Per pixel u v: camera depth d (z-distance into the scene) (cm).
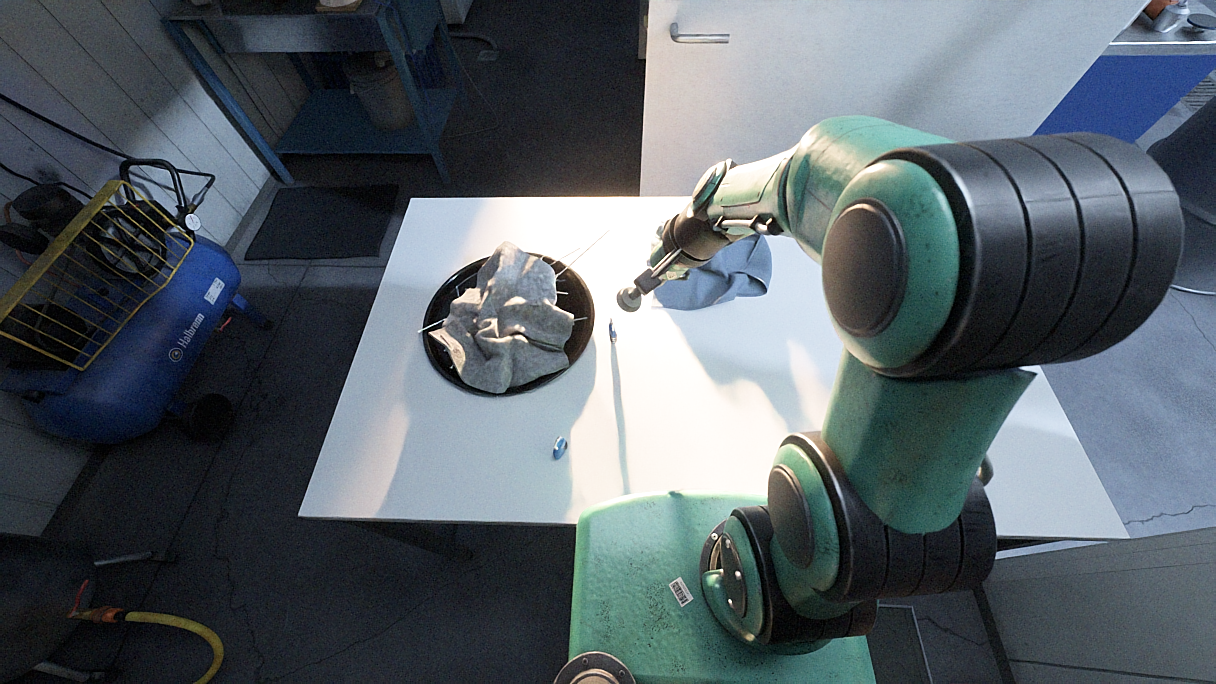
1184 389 160.0
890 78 108.5
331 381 172.8
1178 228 14.4
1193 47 115.4
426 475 72.3
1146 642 87.5
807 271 91.1
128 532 146.6
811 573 25.6
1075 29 97.0
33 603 107.8
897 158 17.5
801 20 99.8
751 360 81.1
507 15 318.9
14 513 136.5
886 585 23.5
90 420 127.5
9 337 108.0
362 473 72.8
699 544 50.9
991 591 124.2
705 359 81.5
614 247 96.1
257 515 148.1
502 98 266.4
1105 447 150.4
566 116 255.2
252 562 140.8
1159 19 116.3
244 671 126.4
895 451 21.0
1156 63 119.0
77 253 130.2
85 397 125.6
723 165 45.7
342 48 188.0
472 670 124.8
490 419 76.9
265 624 132.0
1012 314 15.0
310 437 161.4
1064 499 67.4
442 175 222.9
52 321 118.3
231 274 165.2
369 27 180.6
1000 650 120.7
